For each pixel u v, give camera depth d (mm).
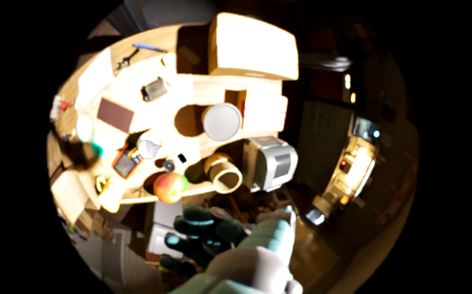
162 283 594
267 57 213
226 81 303
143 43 149
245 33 168
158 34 155
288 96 1421
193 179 396
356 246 684
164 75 229
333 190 1566
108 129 205
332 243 1089
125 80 180
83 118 119
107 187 210
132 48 139
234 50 184
